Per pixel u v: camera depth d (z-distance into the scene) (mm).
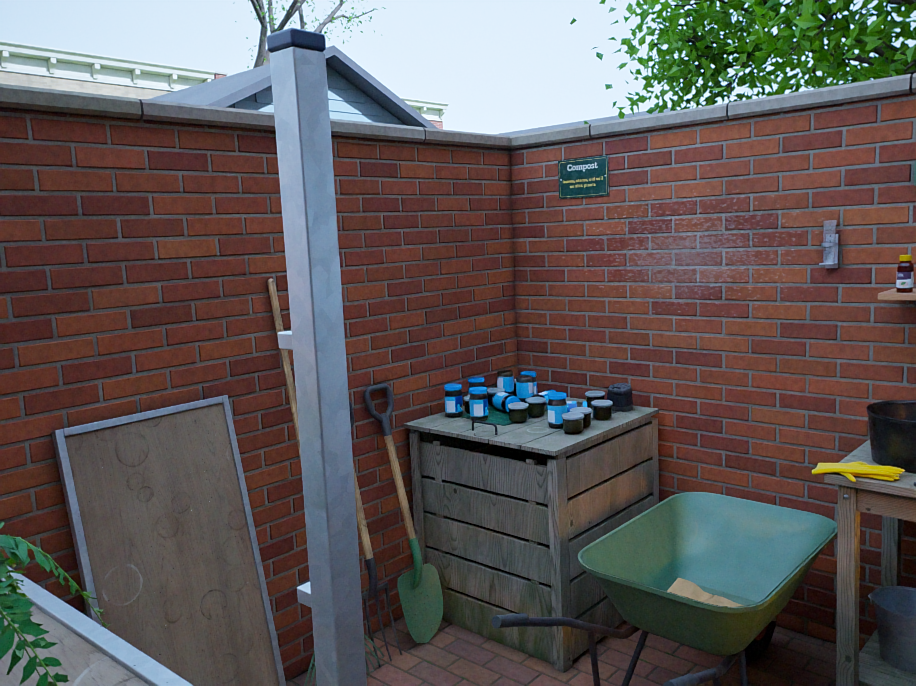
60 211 2250
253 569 2619
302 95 533
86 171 2298
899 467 2354
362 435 3145
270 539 2850
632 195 3346
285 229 557
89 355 2331
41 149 2205
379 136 3096
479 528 3138
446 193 3429
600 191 3440
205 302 2599
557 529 2840
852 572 2376
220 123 2582
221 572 2538
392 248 3214
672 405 3352
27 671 501
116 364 2391
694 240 3189
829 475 2352
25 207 2182
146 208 2433
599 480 3026
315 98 541
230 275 2663
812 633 3090
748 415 3140
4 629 506
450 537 3243
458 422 3259
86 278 2311
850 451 2902
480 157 3585
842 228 2824
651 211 3297
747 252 3054
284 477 2874
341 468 577
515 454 3828
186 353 2558
